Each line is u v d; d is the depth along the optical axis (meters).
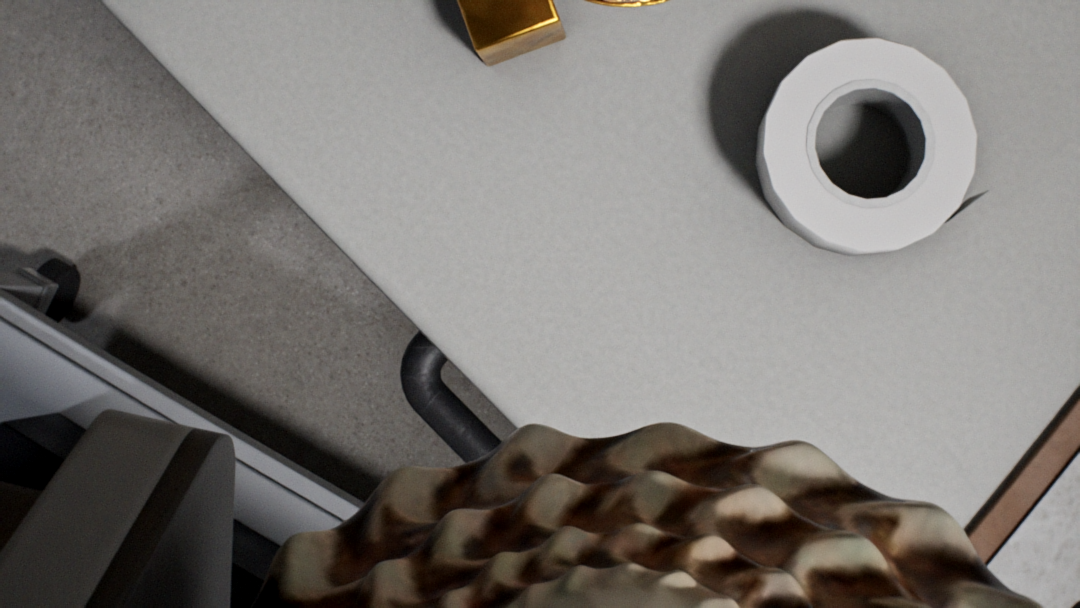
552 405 0.344
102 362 1.082
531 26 0.323
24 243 1.305
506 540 0.071
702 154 0.340
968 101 0.333
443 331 0.347
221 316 1.281
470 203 0.347
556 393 0.344
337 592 0.070
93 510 0.062
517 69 0.345
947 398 0.333
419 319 0.349
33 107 1.305
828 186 0.312
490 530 0.072
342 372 1.268
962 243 0.333
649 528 0.069
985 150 0.332
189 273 1.285
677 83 0.341
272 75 0.353
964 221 0.333
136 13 0.357
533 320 0.345
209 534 0.071
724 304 0.339
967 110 0.309
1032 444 0.330
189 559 0.067
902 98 0.310
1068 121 0.330
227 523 0.075
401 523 0.075
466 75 0.347
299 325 1.273
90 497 0.063
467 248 0.347
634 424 0.342
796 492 0.076
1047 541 0.326
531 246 0.345
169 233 1.288
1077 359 0.329
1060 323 0.330
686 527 0.071
